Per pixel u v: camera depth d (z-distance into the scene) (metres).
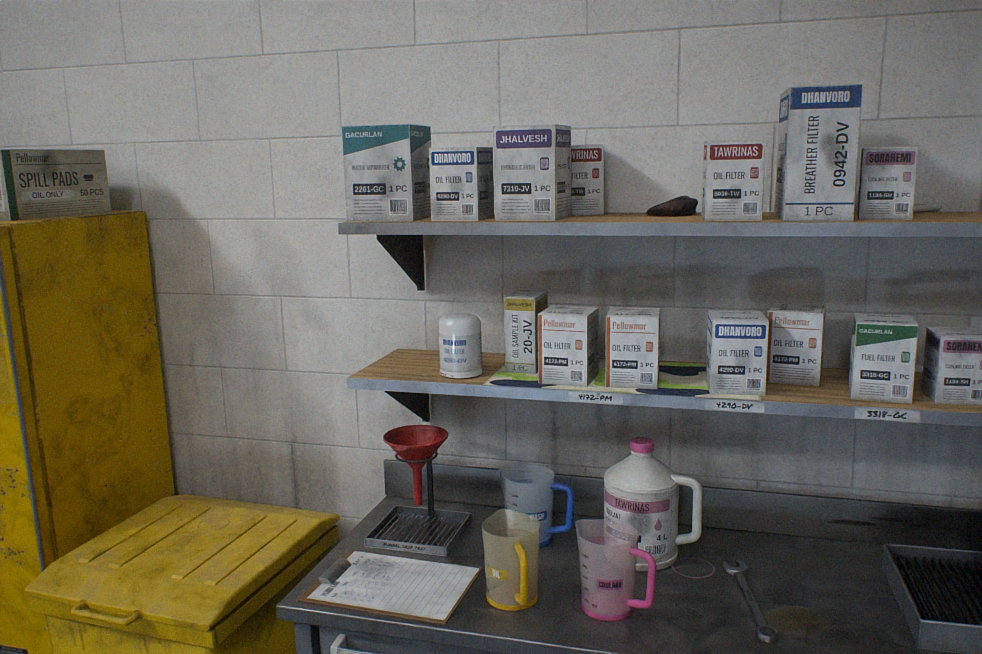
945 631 1.436
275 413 2.249
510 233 1.642
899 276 1.749
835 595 1.635
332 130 2.036
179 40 2.101
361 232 1.730
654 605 1.613
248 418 2.276
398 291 2.075
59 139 2.261
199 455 2.348
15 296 1.816
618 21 1.801
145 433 2.239
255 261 2.170
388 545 1.866
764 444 1.900
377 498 2.215
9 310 1.802
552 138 1.625
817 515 1.868
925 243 1.723
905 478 1.829
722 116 1.782
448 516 2.020
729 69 1.759
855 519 1.846
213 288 2.223
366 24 1.958
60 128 2.253
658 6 1.772
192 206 2.189
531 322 1.779
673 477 1.743
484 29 1.884
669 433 1.957
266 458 2.287
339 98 2.014
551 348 1.701
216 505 2.121
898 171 1.488
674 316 1.897
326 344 2.162
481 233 1.659
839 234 1.475
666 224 1.555
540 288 1.972
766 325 1.577
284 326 2.186
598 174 1.766
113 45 2.156
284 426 2.249
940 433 1.790
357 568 1.776
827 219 1.498
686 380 1.723
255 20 2.033
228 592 1.698
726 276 1.847
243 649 1.766
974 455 1.780
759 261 1.821
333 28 1.982
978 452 1.777
